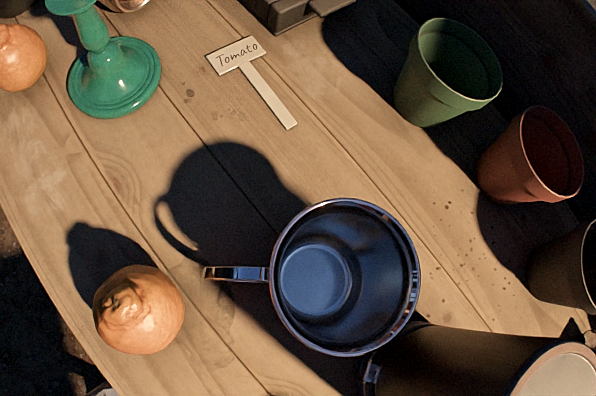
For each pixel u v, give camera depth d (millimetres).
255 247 297
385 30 394
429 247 327
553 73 346
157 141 306
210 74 335
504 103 436
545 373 132
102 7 336
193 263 284
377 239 243
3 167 271
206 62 338
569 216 376
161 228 287
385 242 236
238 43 347
